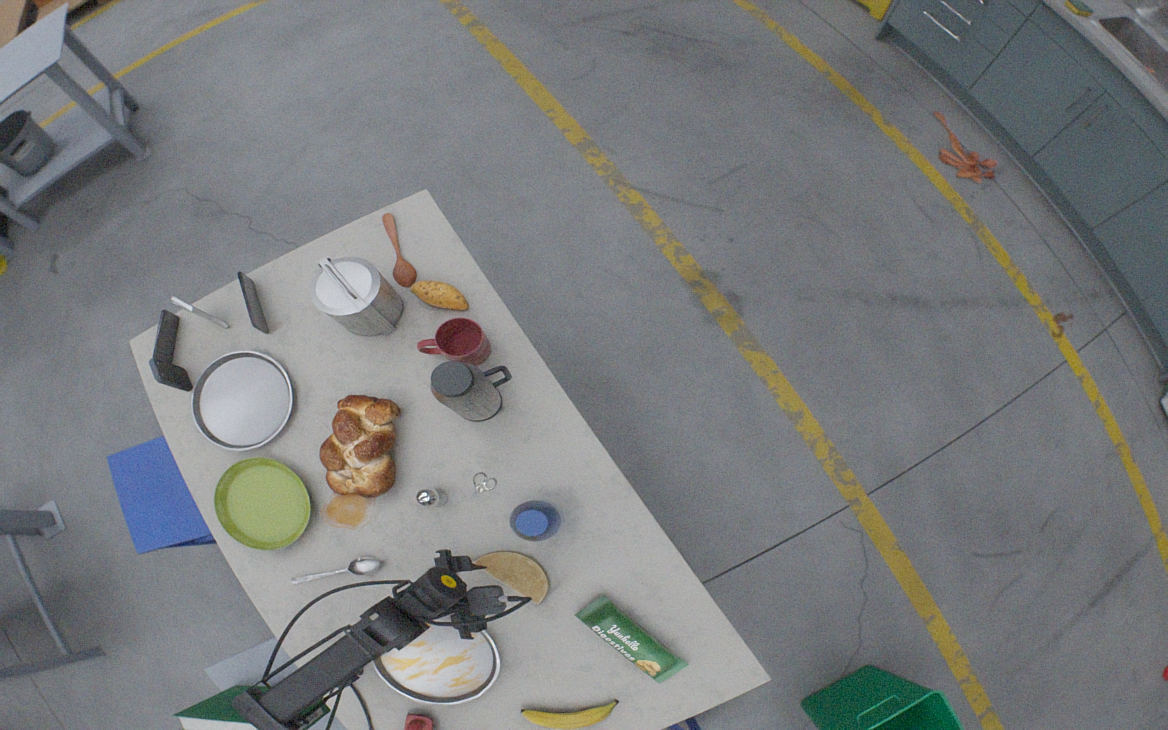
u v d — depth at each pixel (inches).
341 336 47.88
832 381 77.44
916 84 90.54
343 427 43.27
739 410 76.48
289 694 26.23
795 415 76.33
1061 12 54.50
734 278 80.69
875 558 71.83
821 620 69.90
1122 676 65.16
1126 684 64.65
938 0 72.21
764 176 84.66
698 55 90.53
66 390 76.08
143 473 55.86
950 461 74.87
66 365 77.06
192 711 40.05
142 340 47.70
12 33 90.07
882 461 74.92
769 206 83.43
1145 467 74.21
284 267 49.34
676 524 73.05
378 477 43.16
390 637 29.79
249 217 82.83
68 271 81.02
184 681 65.86
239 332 47.92
